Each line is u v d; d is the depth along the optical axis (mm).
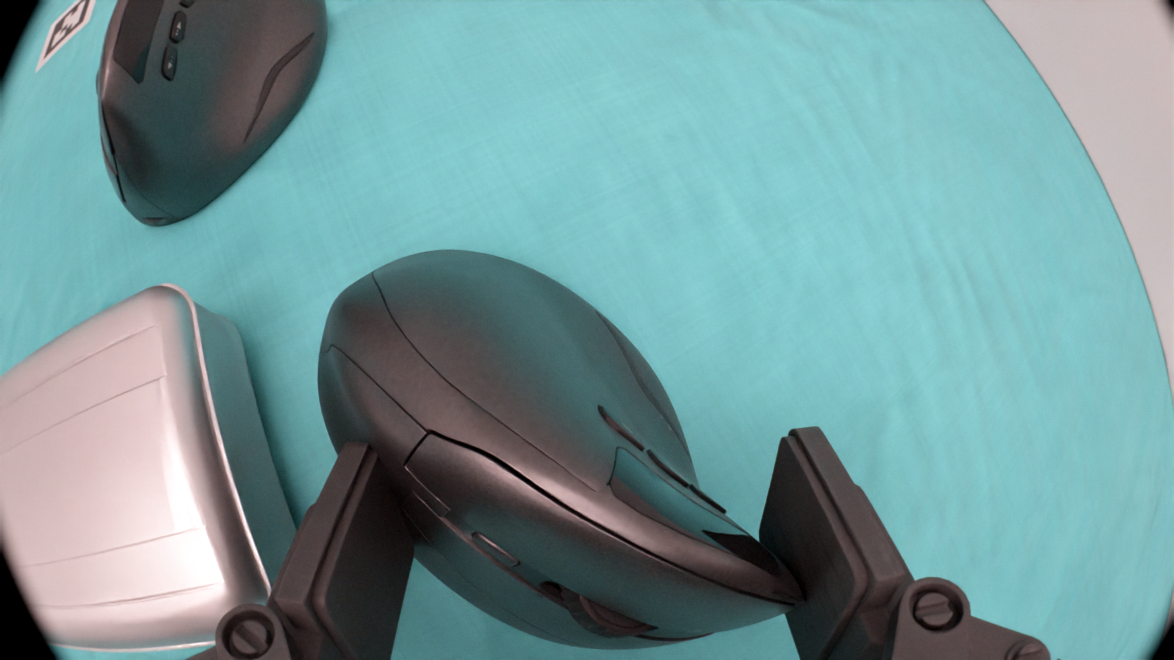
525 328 96
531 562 78
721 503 145
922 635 54
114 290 120
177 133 105
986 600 155
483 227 152
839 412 160
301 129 147
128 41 75
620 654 128
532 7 178
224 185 133
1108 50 203
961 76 233
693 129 176
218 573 74
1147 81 179
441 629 120
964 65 238
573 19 180
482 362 79
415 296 89
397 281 96
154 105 91
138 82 83
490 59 168
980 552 159
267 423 124
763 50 196
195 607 70
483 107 162
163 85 93
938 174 202
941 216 195
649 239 161
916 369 172
